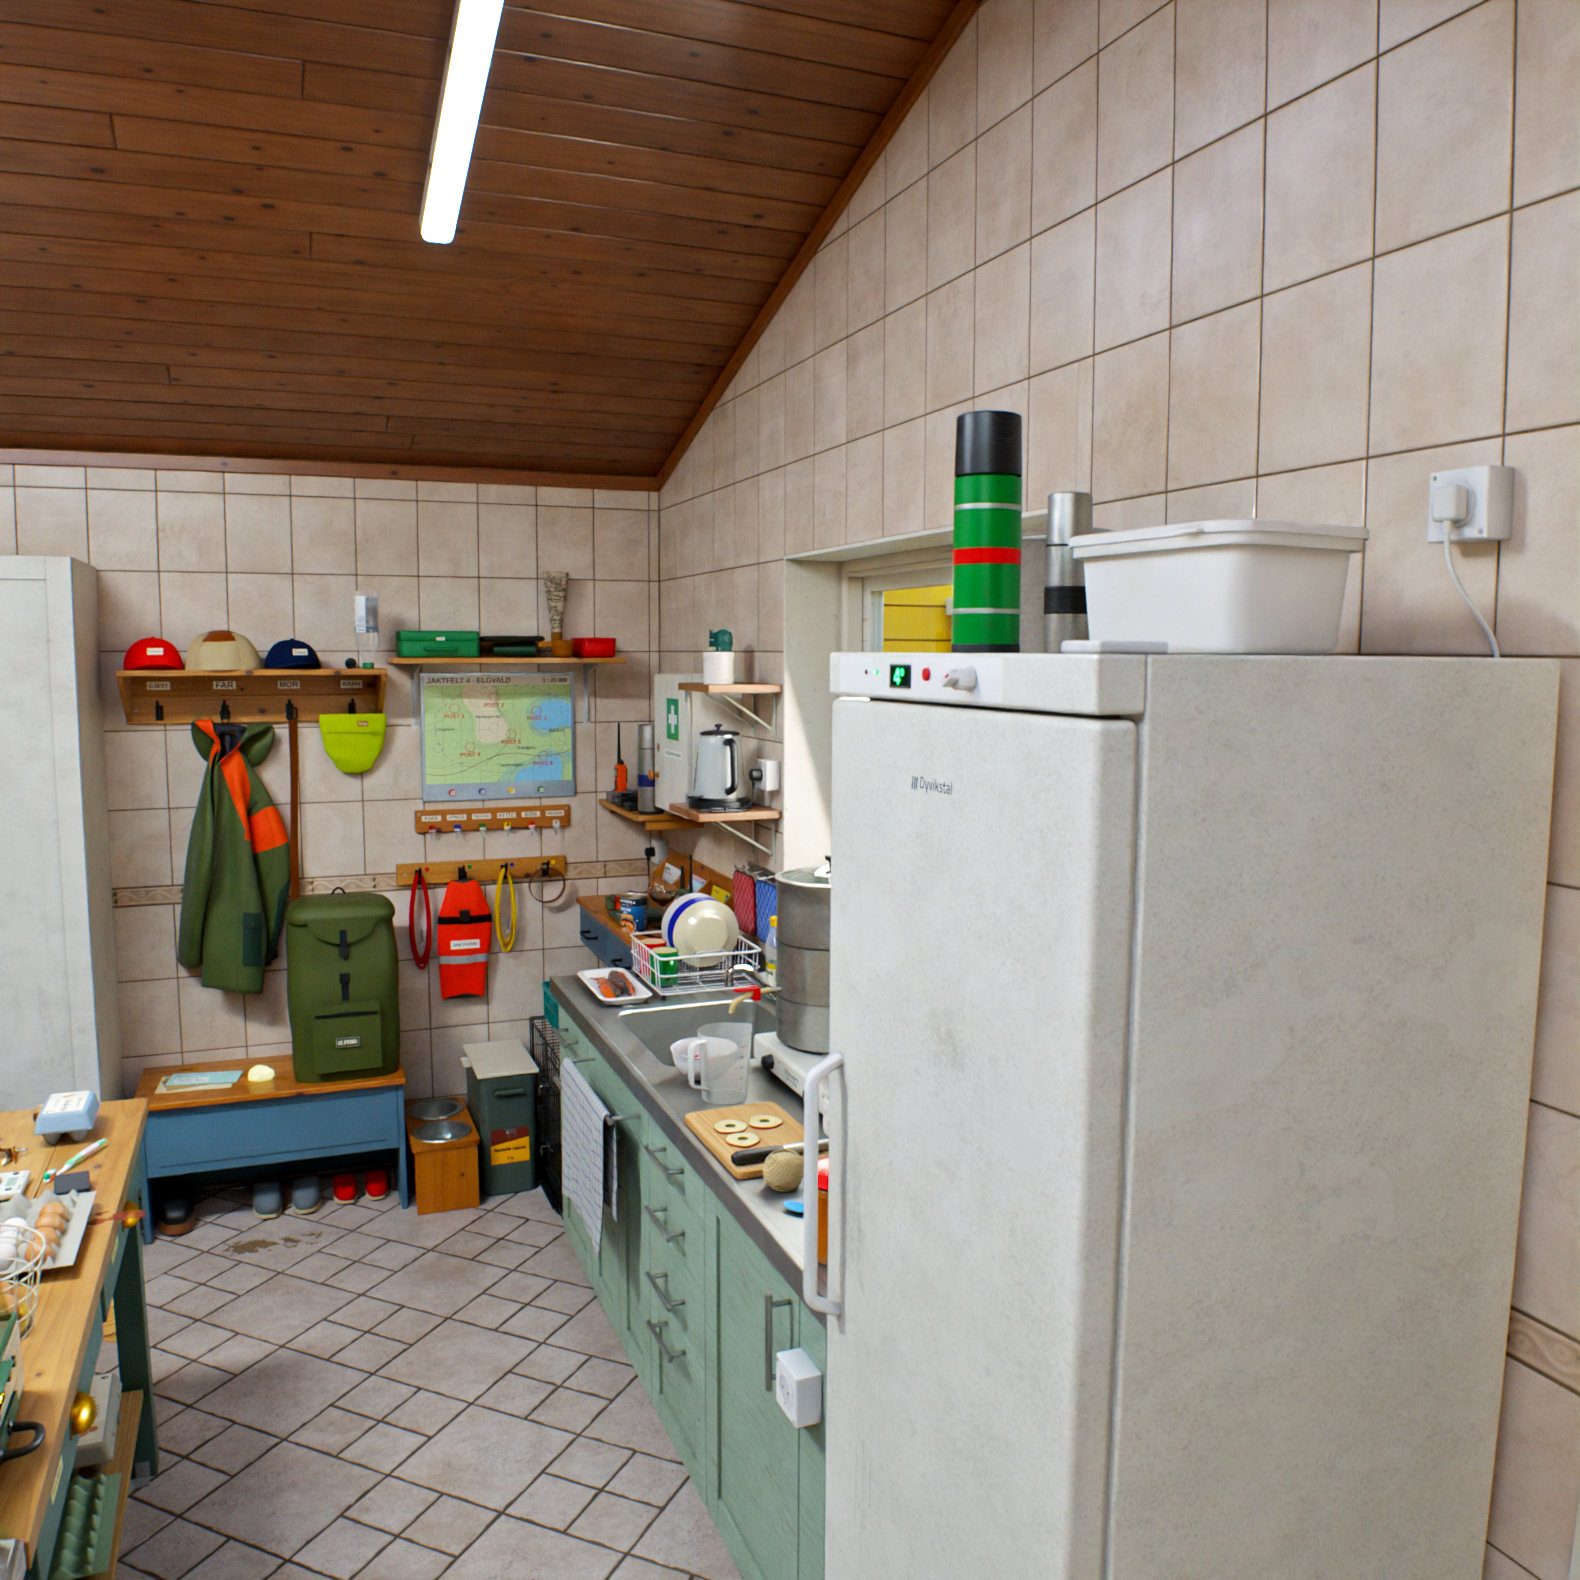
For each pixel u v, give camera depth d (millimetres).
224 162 2755
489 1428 2995
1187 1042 1220
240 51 2450
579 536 4577
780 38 2586
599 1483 2796
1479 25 1452
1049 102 2280
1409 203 1563
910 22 2578
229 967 4124
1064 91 2235
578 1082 3120
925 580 3250
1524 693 1351
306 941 4023
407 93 2619
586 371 3849
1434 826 1318
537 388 3918
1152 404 2052
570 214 3089
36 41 2347
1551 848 1422
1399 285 1585
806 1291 1711
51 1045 3601
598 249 3244
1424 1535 1434
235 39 2414
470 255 3205
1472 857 1344
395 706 4395
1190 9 1918
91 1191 2290
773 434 3598
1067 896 1195
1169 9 1963
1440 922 1336
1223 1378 1284
